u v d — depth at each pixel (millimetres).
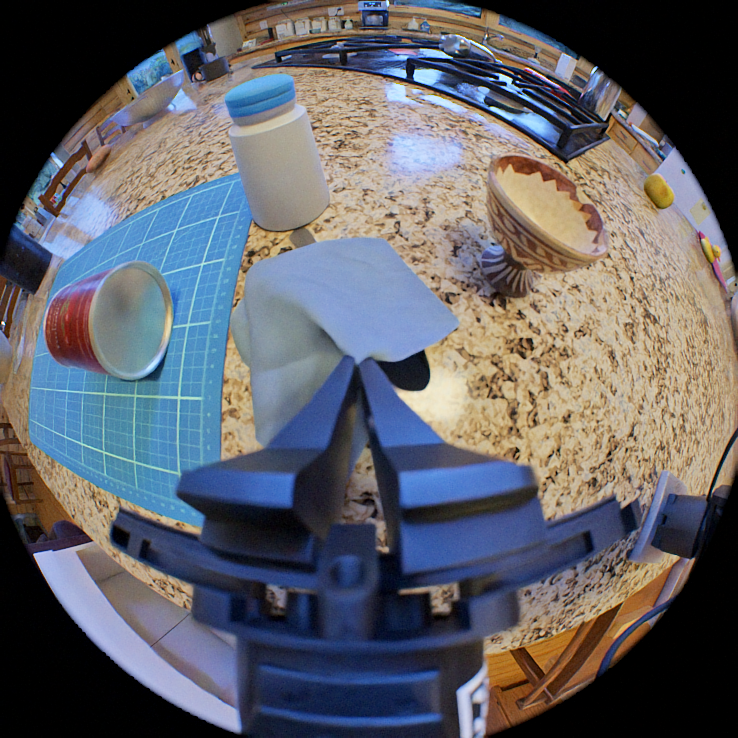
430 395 144
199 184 190
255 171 114
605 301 154
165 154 222
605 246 80
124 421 142
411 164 182
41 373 155
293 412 135
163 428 140
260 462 51
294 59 312
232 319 139
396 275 154
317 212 164
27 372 161
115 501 131
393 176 178
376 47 240
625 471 127
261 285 123
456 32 636
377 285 147
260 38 682
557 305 153
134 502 129
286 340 129
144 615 478
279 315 124
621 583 100
